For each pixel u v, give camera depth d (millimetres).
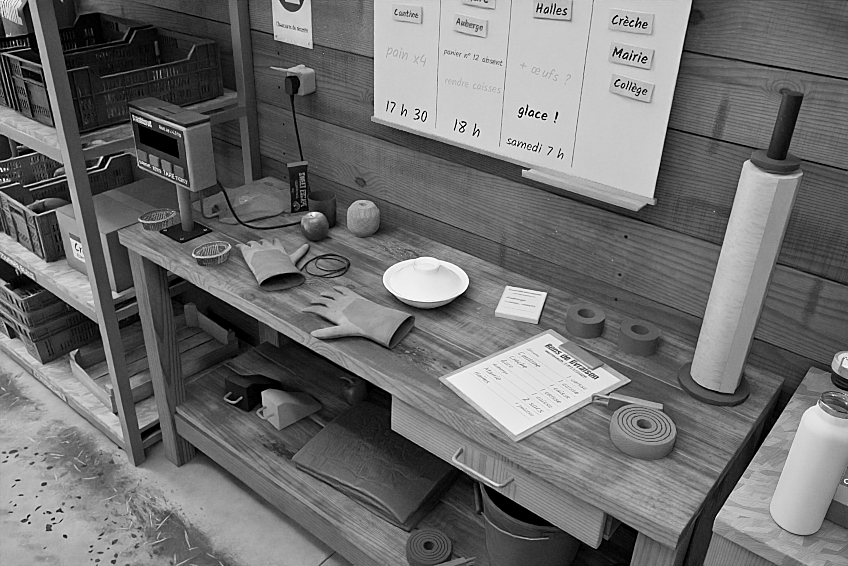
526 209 1835
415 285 1727
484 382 1514
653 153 1523
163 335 2234
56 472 2440
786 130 1253
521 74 1651
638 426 1366
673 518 1224
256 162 2429
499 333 1679
